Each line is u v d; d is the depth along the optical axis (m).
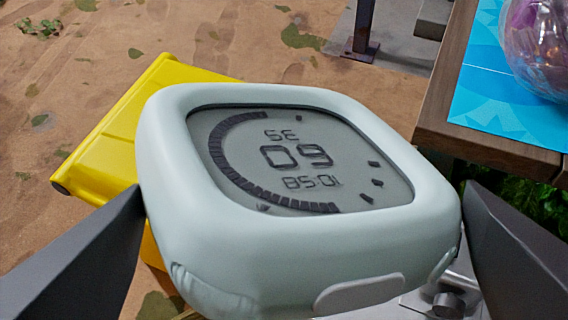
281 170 0.118
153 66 1.070
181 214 0.092
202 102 0.135
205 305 0.092
